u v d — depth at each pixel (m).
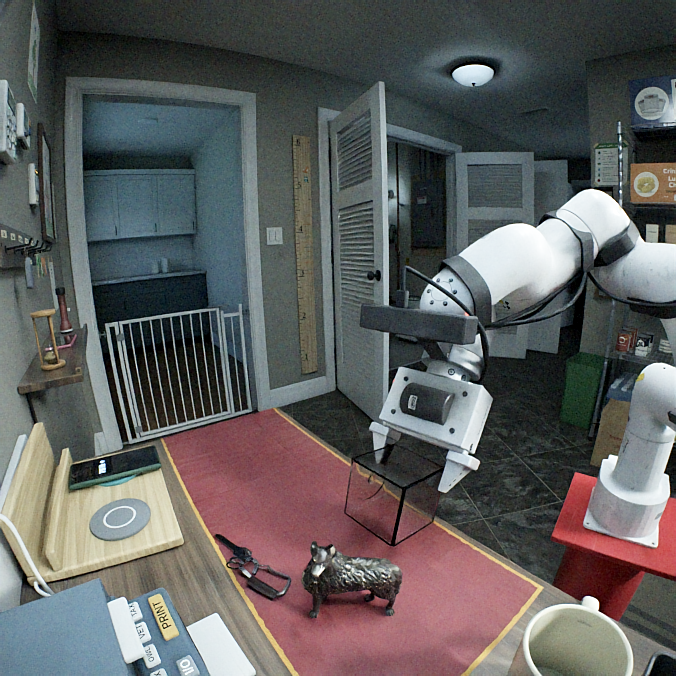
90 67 1.471
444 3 1.459
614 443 1.575
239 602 0.329
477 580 0.346
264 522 0.456
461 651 0.266
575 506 0.556
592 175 2.015
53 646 0.173
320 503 0.495
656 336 1.874
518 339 3.459
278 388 2.600
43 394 0.786
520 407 2.443
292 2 1.467
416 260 4.223
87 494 0.460
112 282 3.619
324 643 0.284
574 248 0.381
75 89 1.452
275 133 2.210
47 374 0.626
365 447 2.052
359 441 2.120
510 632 0.278
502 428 2.171
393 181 4.268
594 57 1.747
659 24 1.245
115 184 3.654
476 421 0.390
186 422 2.250
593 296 2.183
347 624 0.305
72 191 1.581
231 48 1.875
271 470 0.578
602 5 1.237
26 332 0.713
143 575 0.351
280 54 2.015
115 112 2.552
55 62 1.335
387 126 2.720
